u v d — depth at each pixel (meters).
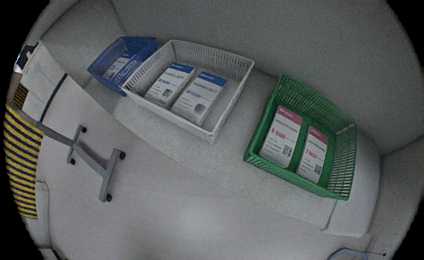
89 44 0.413
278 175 0.350
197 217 0.602
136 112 0.454
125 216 0.576
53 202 0.475
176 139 0.416
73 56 0.349
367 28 0.103
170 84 0.447
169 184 0.662
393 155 0.258
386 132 0.273
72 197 0.560
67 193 0.562
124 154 0.695
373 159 0.365
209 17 0.391
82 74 0.480
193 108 0.410
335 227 0.281
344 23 0.159
